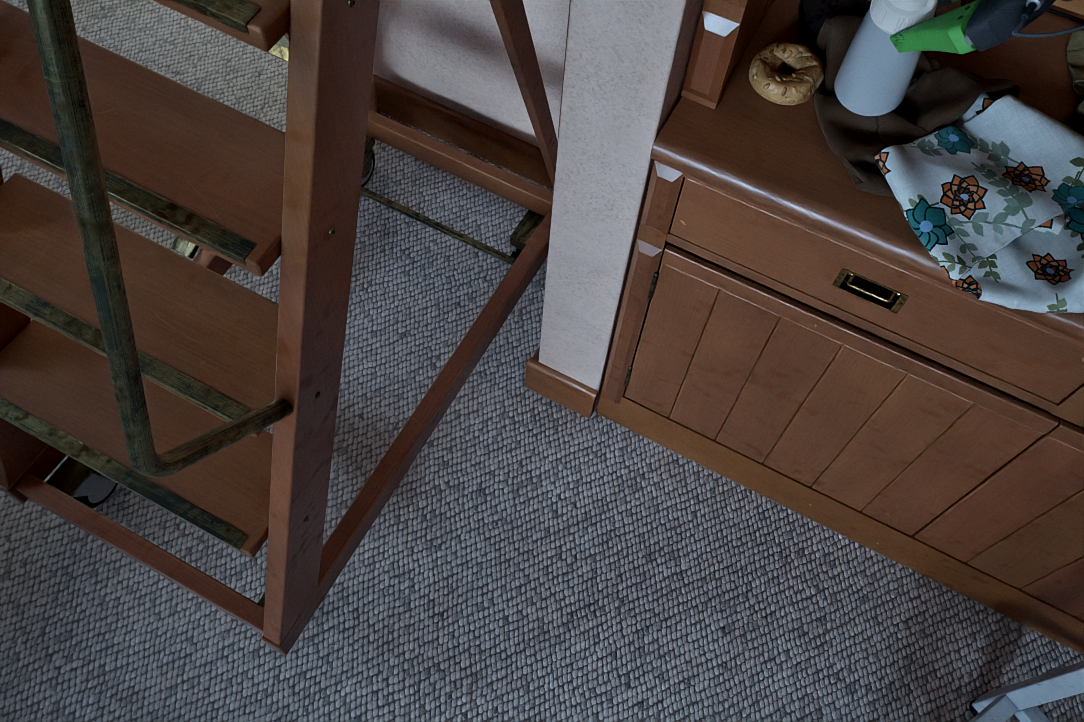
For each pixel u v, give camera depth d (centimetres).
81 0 219.0
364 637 152.3
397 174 199.1
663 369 149.3
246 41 74.1
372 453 167.9
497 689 149.4
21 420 123.3
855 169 101.7
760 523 165.1
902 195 99.9
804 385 133.6
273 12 73.1
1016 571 146.2
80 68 54.3
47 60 53.0
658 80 100.7
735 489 167.9
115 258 64.3
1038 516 132.1
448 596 156.1
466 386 175.3
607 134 111.4
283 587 124.3
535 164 195.3
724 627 155.9
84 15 216.8
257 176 91.8
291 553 120.8
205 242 88.0
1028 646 157.1
